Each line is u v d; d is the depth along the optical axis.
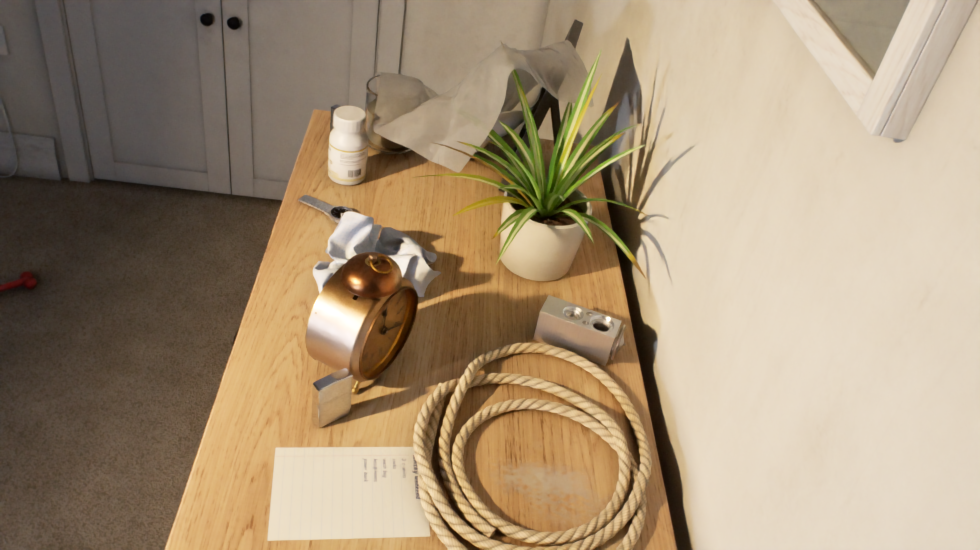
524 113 1.007
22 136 2.512
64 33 2.313
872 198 0.540
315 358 0.833
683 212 0.923
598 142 1.416
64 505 1.741
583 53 1.654
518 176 0.999
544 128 2.083
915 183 0.495
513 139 1.056
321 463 0.778
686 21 0.990
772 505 0.631
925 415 0.461
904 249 0.499
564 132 1.009
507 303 0.998
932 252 0.471
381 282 0.786
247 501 0.735
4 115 2.445
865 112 0.515
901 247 0.502
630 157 1.186
